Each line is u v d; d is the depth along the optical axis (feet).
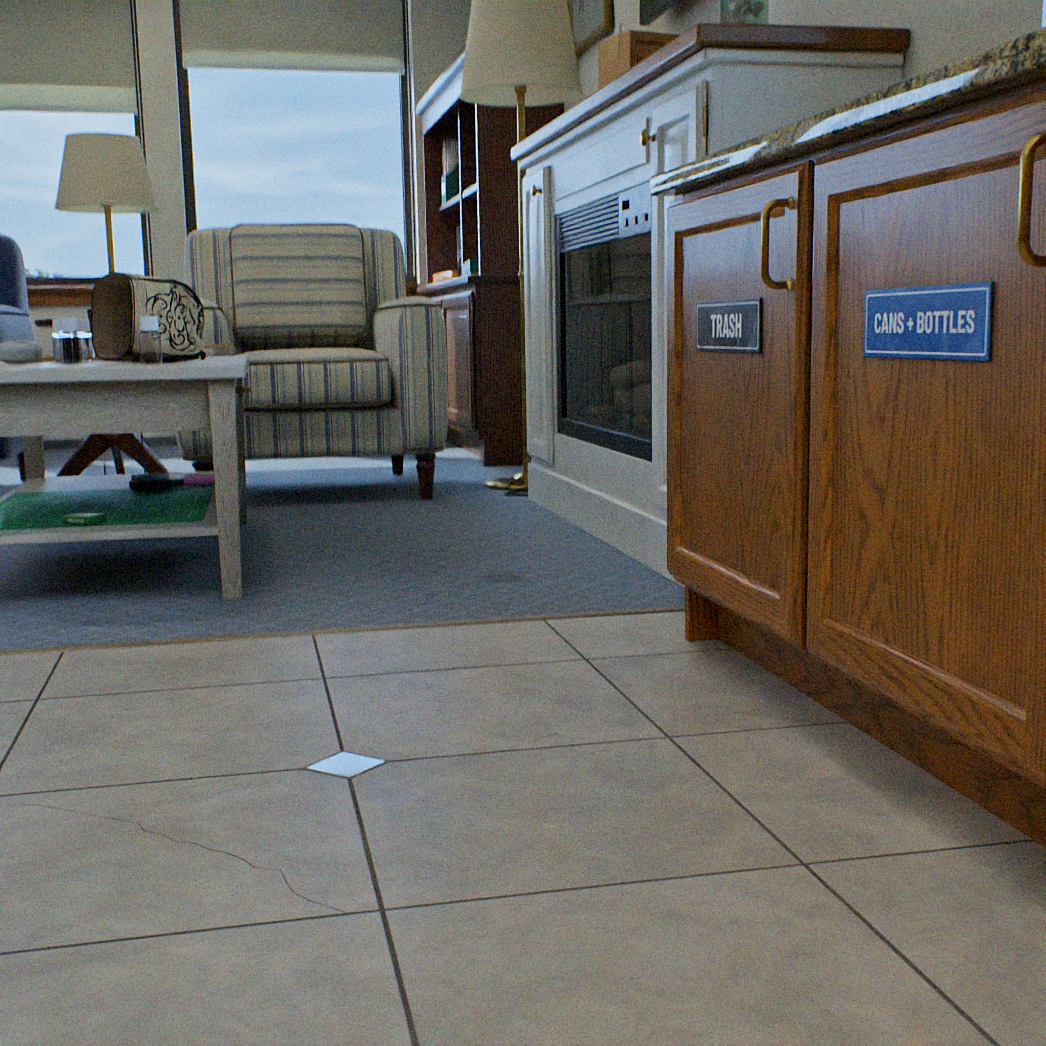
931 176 4.093
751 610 5.699
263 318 13.935
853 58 7.660
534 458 12.632
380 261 14.626
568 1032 3.124
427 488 12.852
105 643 7.092
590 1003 3.254
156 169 19.078
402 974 3.417
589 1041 3.083
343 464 16.465
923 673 4.273
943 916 3.700
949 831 4.310
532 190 11.472
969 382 3.964
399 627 7.341
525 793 4.719
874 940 3.562
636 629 7.234
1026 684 3.711
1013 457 3.759
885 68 7.751
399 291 14.727
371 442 12.602
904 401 4.354
